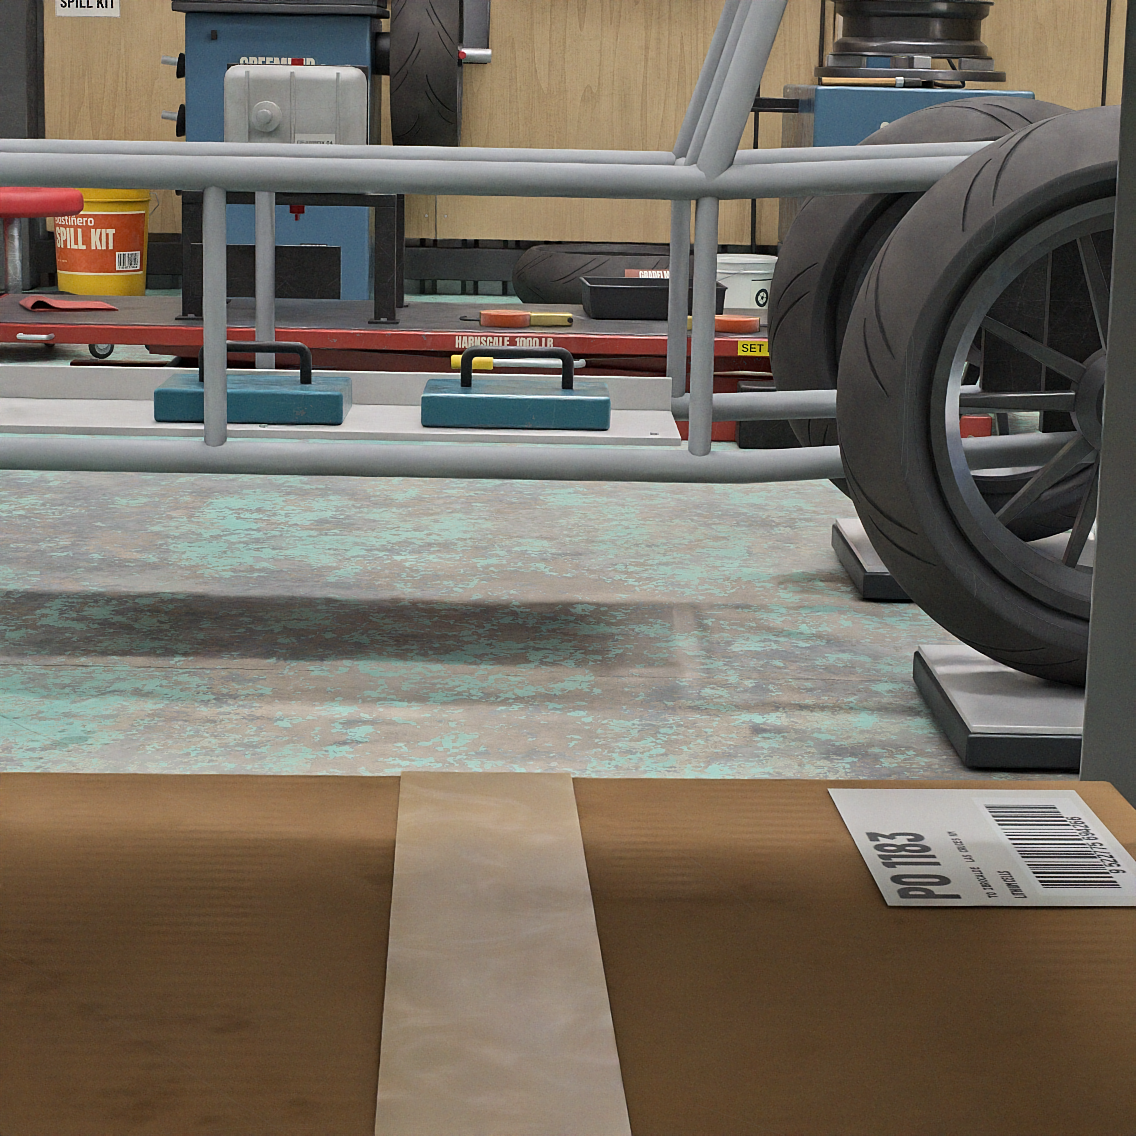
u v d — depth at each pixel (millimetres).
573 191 2770
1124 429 852
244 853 630
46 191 5842
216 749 2586
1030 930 586
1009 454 2860
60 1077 488
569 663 2998
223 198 2776
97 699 2778
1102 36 7699
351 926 578
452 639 3111
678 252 3304
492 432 2869
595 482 4328
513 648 3070
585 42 7686
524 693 2849
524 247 7875
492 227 7793
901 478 2600
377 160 2772
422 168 2763
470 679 2909
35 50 7702
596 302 5079
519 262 7390
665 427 2942
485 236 7798
